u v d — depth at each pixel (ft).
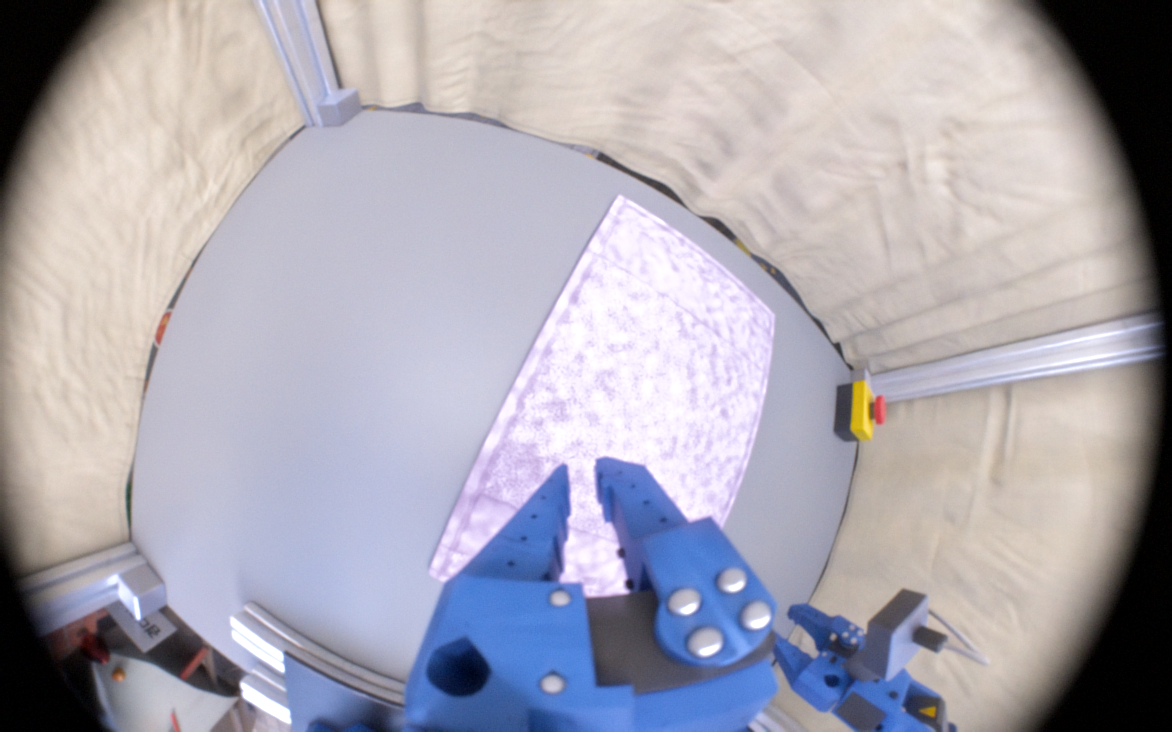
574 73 0.426
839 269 0.644
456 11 0.234
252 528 0.276
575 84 0.463
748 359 0.698
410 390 0.484
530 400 0.528
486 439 0.506
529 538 0.223
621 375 0.583
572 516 0.509
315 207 0.455
